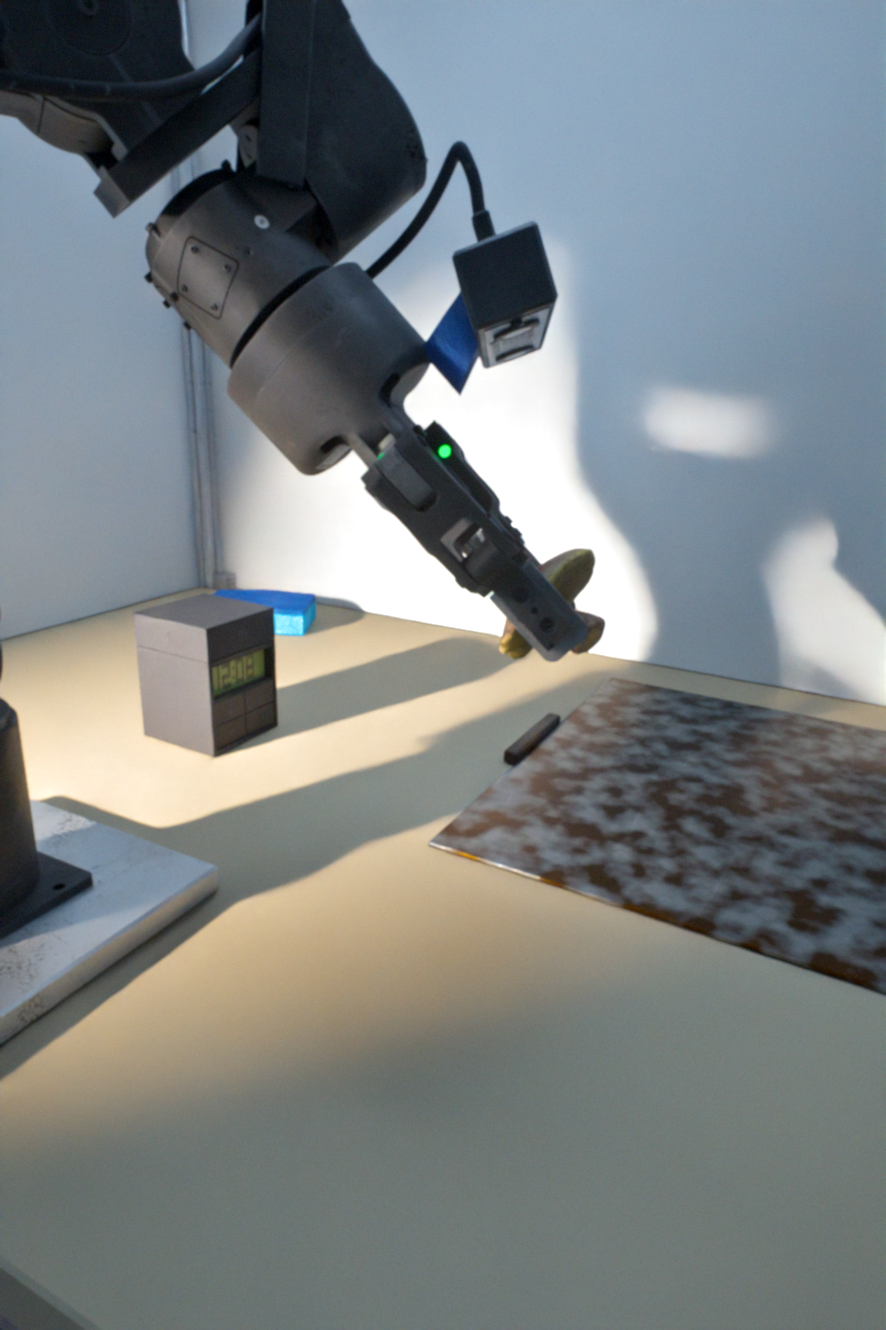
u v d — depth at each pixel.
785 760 0.572
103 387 0.814
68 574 0.817
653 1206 0.266
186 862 0.412
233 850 0.450
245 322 0.325
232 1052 0.319
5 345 0.722
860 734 0.619
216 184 0.320
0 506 0.744
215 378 0.906
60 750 0.557
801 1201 0.270
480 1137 0.287
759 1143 0.289
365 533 0.871
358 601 0.899
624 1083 0.311
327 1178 0.271
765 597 0.703
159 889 0.390
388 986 0.355
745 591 0.710
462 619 0.845
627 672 0.742
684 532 0.720
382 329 0.325
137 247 0.820
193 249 0.318
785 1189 0.273
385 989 0.353
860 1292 0.244
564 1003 0.349
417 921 0.397
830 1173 0.279
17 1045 0.319
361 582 0.890
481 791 0.522
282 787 0.518
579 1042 0.329
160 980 0.354
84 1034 0.325
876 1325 0.236
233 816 0.483
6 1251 0.247
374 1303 0.236
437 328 0.336
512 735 0.604
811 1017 0.347
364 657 0.757
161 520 0.908
